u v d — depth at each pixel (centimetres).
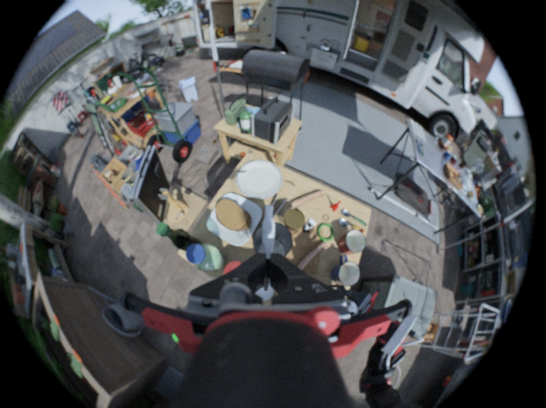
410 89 170.3
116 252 122.3
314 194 66.1
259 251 57.8
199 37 263.6
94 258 115.7
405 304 5.9
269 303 49.5
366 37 200.1
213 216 63.1
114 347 50.7
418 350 64.6
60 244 109.7
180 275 118.1
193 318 6.4
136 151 145.0
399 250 123.2
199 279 117.5
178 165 169.8
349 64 206.0
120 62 265.0
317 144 182.4
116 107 107.9
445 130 176.1
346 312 6.3
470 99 96.7
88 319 52.8
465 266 88.3
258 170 73.7
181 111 146.6
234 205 62.0
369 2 144.6
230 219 59.2
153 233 134.0
